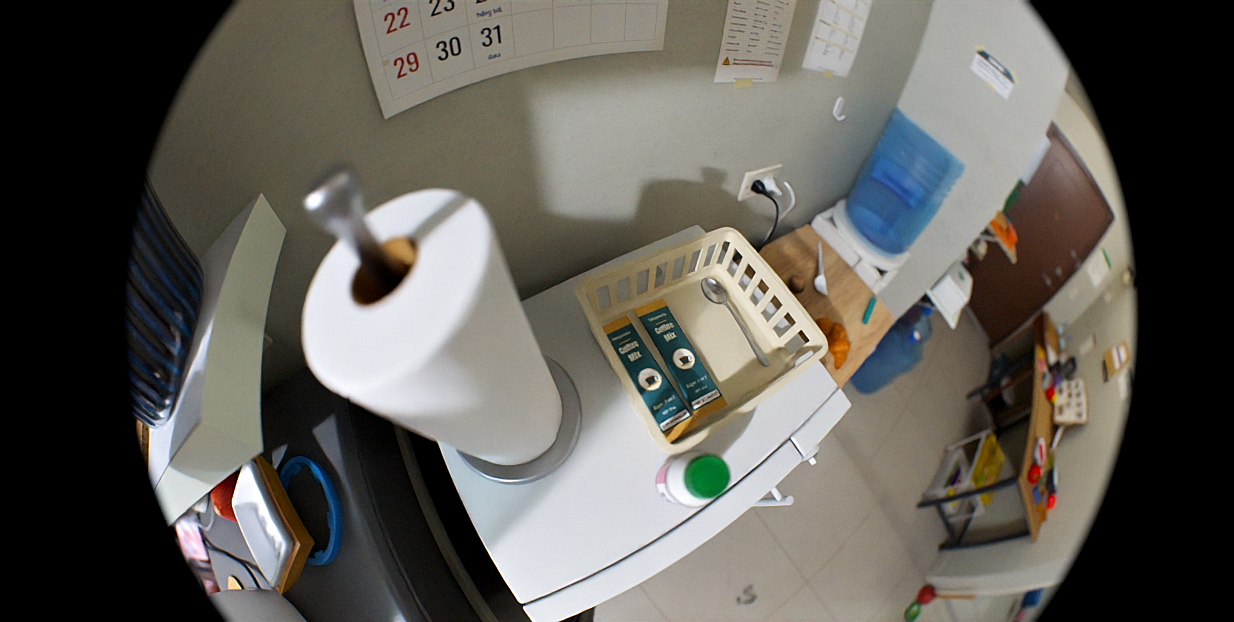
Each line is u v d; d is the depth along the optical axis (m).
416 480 0.312
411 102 0.196
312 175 0.173
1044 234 0.861
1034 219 0.928
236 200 0.113
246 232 0.114
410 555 0.211
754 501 0.281
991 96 0.318
